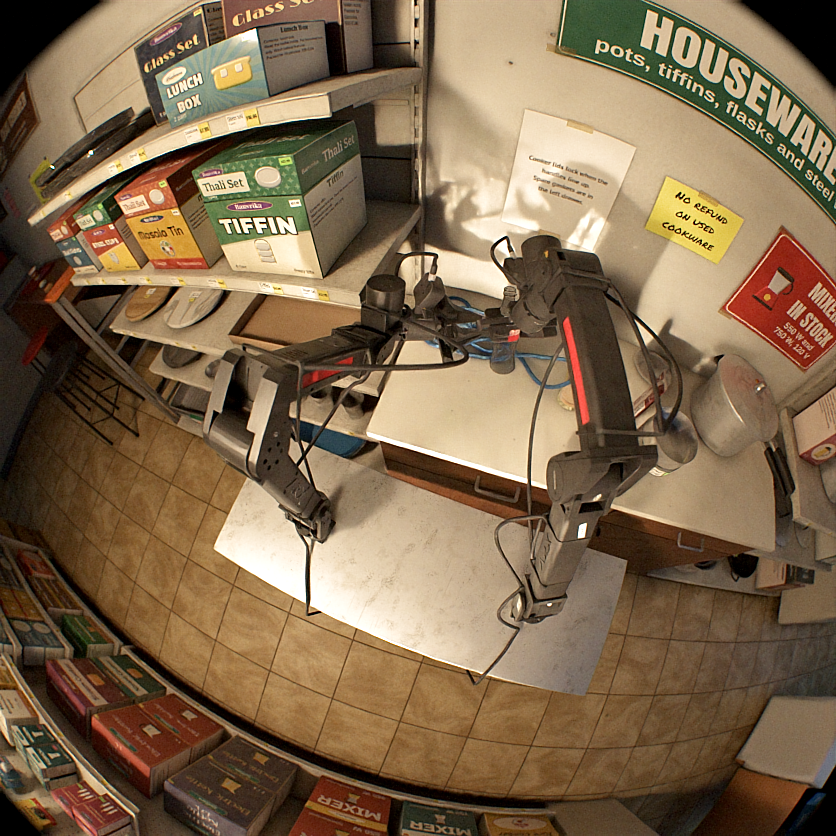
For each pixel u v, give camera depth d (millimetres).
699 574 1224
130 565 1336
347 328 492
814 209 207
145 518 1446
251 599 1326
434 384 755
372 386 801
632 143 369
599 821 660
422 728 1115
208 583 1340
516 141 464
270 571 626
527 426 716
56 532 1352
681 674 1128
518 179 539
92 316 1736
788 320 466
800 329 456
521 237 675
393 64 344
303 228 438
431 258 816
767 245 369
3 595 552
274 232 454
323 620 1306
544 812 784
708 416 663
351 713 1138
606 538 942
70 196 324
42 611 744
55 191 339
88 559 1316
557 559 419
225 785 578
